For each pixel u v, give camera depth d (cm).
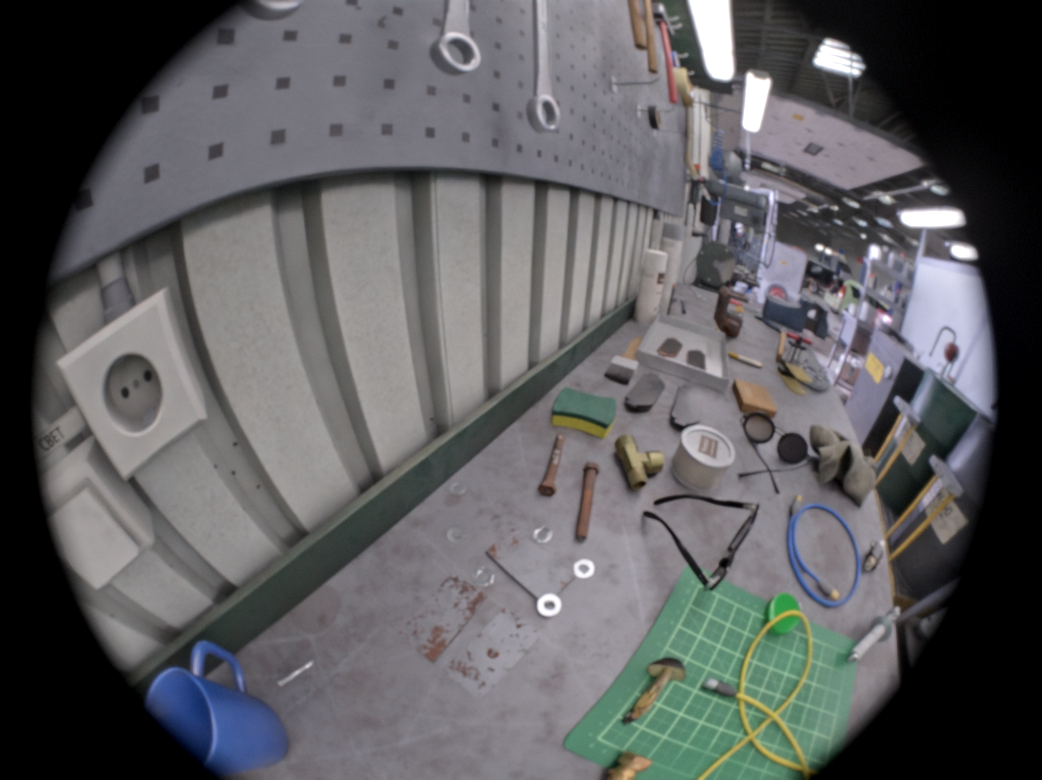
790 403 50.8
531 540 29.9
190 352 12.5
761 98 93.6
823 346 351.5
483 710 15.7
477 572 26.6
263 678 13.0
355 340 22.6
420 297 28.3
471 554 28.4
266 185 10.5
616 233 60.3
